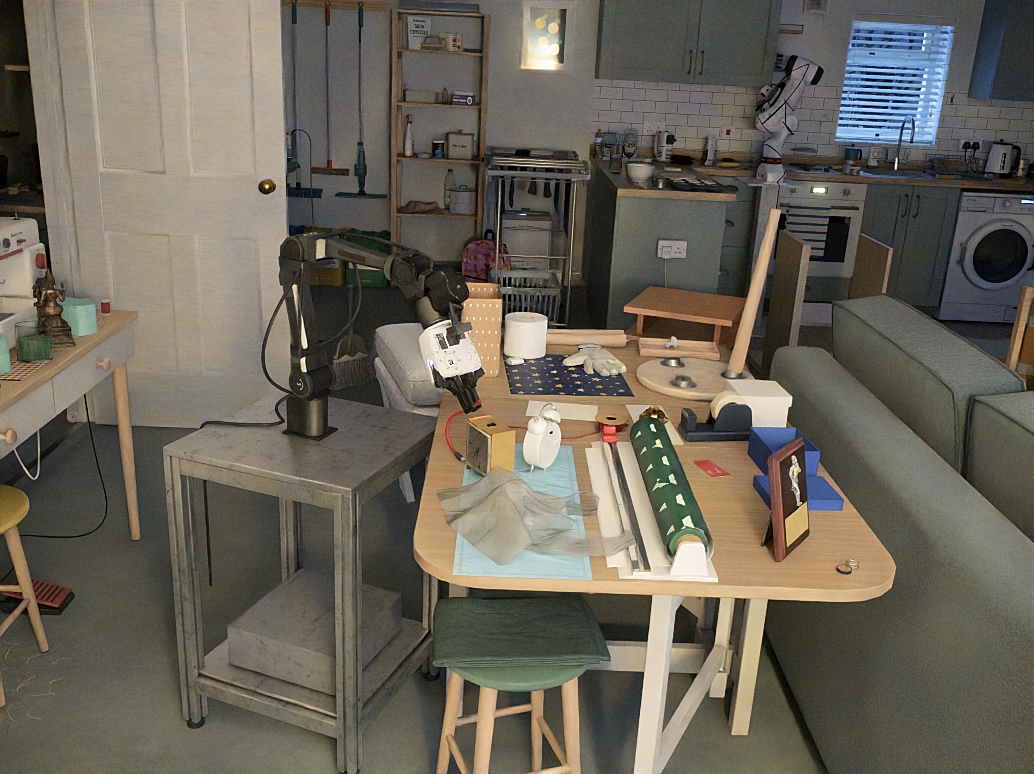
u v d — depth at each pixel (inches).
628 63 239.84
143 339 151.37
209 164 142.88
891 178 238.06
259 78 138.61
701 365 99.56
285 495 76.13
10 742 85.12
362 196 257.72
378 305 238.28
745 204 240.54
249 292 149.14
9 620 91.23
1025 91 242.74
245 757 84.78
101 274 147.49
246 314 150.26
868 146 259.38
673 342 107.29
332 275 254.95
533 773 73.62
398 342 139.12
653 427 76.01
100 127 140.96
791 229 238.89
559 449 78.55
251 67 138.27
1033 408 69.23
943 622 62.17
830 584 59.99
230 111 140.50
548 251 255.50
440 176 260.68
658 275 197.20
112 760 83.62
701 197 191.40
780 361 101.08
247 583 112.21
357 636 78.68
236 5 135.91
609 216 203.40
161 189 143.50
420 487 139.39
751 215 241.74
